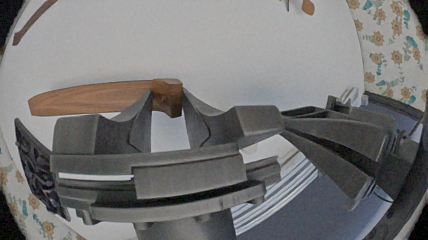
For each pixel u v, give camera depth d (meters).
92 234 0.227
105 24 0.129
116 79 0.163
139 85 0.131
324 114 0.109
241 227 0.307
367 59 0.322
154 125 0.201
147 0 0.137
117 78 0.163
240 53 0.205
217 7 0.170
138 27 0.149
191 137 0.116
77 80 0.139
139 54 0.163
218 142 0.060
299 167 0.284
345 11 0.244
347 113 0.099
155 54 0.171
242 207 0.272
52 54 0.100
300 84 0.259
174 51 0.177
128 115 0.069
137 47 0.159
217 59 0.198
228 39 0.192
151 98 0.127
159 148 0.214
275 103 0.253
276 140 0.283
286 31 0.213
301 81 0.257
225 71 0.207
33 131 0.109
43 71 0.099
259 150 0.277
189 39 0.177
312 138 0.102
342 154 0.074
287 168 0.272
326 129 0.081
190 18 0.167
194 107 0.092
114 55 0.151
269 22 0.199
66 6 0.076
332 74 0.287
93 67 0.144
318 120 0.086
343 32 0.263
